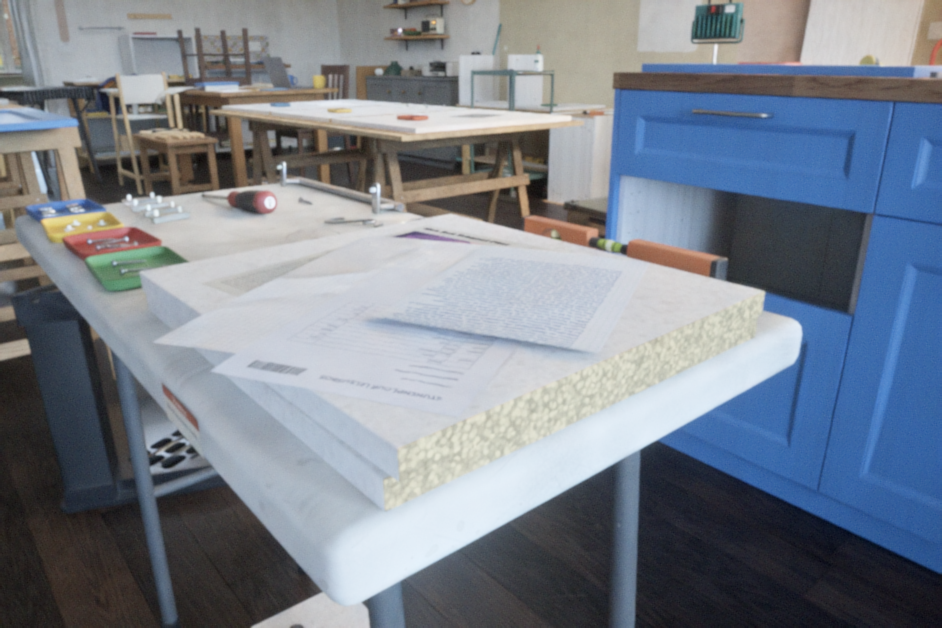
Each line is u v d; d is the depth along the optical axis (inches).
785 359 21.27
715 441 64.38
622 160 65.32
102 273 26.32
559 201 189.66
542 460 14.65
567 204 119.75
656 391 17.19
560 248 24.32
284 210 37.67
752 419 61.21
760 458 61.06
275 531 13.70
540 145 234.88
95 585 51.90
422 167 254.11
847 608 49.36
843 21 150.15
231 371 14.85
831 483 56.39
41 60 245.47
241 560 54.63
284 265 22.42
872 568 53.25
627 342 16.24
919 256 47.59
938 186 45.91
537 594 51.07
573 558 54.76
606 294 19.45
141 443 41.08
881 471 53.33
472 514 13.57
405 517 12.59
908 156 46.71
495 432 13.44
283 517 13.12
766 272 80.22
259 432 15.18
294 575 53.03
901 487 52.32
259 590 51.51
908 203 47.38
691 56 184.72
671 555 54.99
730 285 20.29
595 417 15.88
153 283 20.98
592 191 180.14
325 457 14.00
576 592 51.23
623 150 64.96
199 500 62.14
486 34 242.63
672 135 60.96
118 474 62.26
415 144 108.60
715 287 20.11
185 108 266.69
